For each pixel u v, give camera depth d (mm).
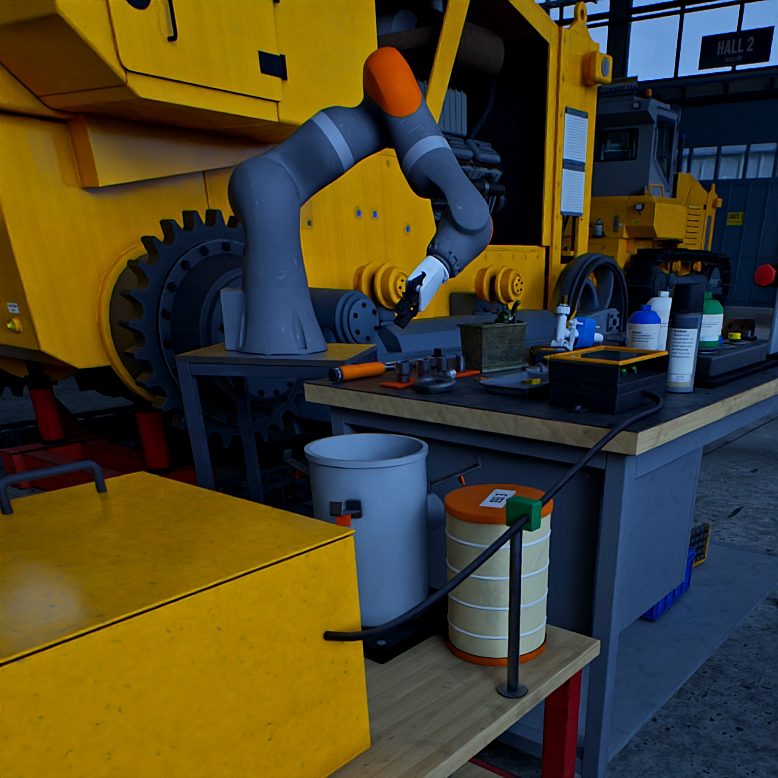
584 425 1259
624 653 2018
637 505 1522
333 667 936
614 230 12827
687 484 1723
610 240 12943
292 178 1892
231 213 3344
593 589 1461
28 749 649
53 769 672
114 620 680
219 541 859
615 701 1802
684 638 2101
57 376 4011
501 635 1228
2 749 631
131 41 2289
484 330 1712
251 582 794
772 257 16517
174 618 730
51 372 3982
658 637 2104
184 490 1033
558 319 2034
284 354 2008
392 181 4034
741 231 16672
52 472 958
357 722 1006
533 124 5122
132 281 2947
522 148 5225
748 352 1783
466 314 4358
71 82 2426
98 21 2221
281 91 2718
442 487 1581
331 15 2817
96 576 764
